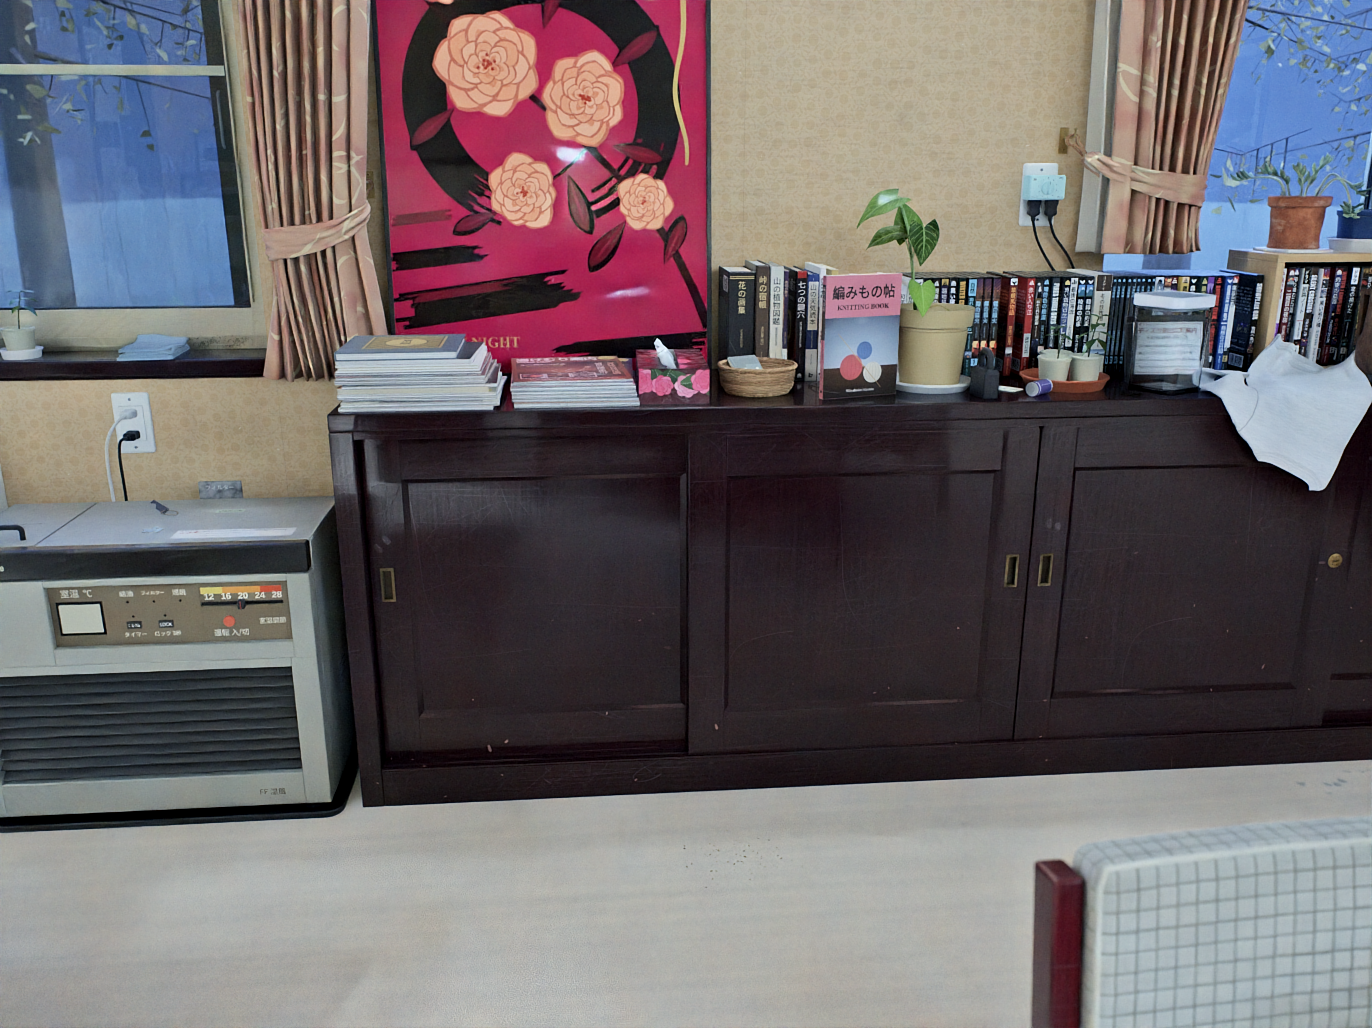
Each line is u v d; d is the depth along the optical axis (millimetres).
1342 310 2194
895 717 2108
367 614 1952
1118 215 2129
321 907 1776
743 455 1939
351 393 1863
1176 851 767
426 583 1993
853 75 2160
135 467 2252
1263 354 2170
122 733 1968
